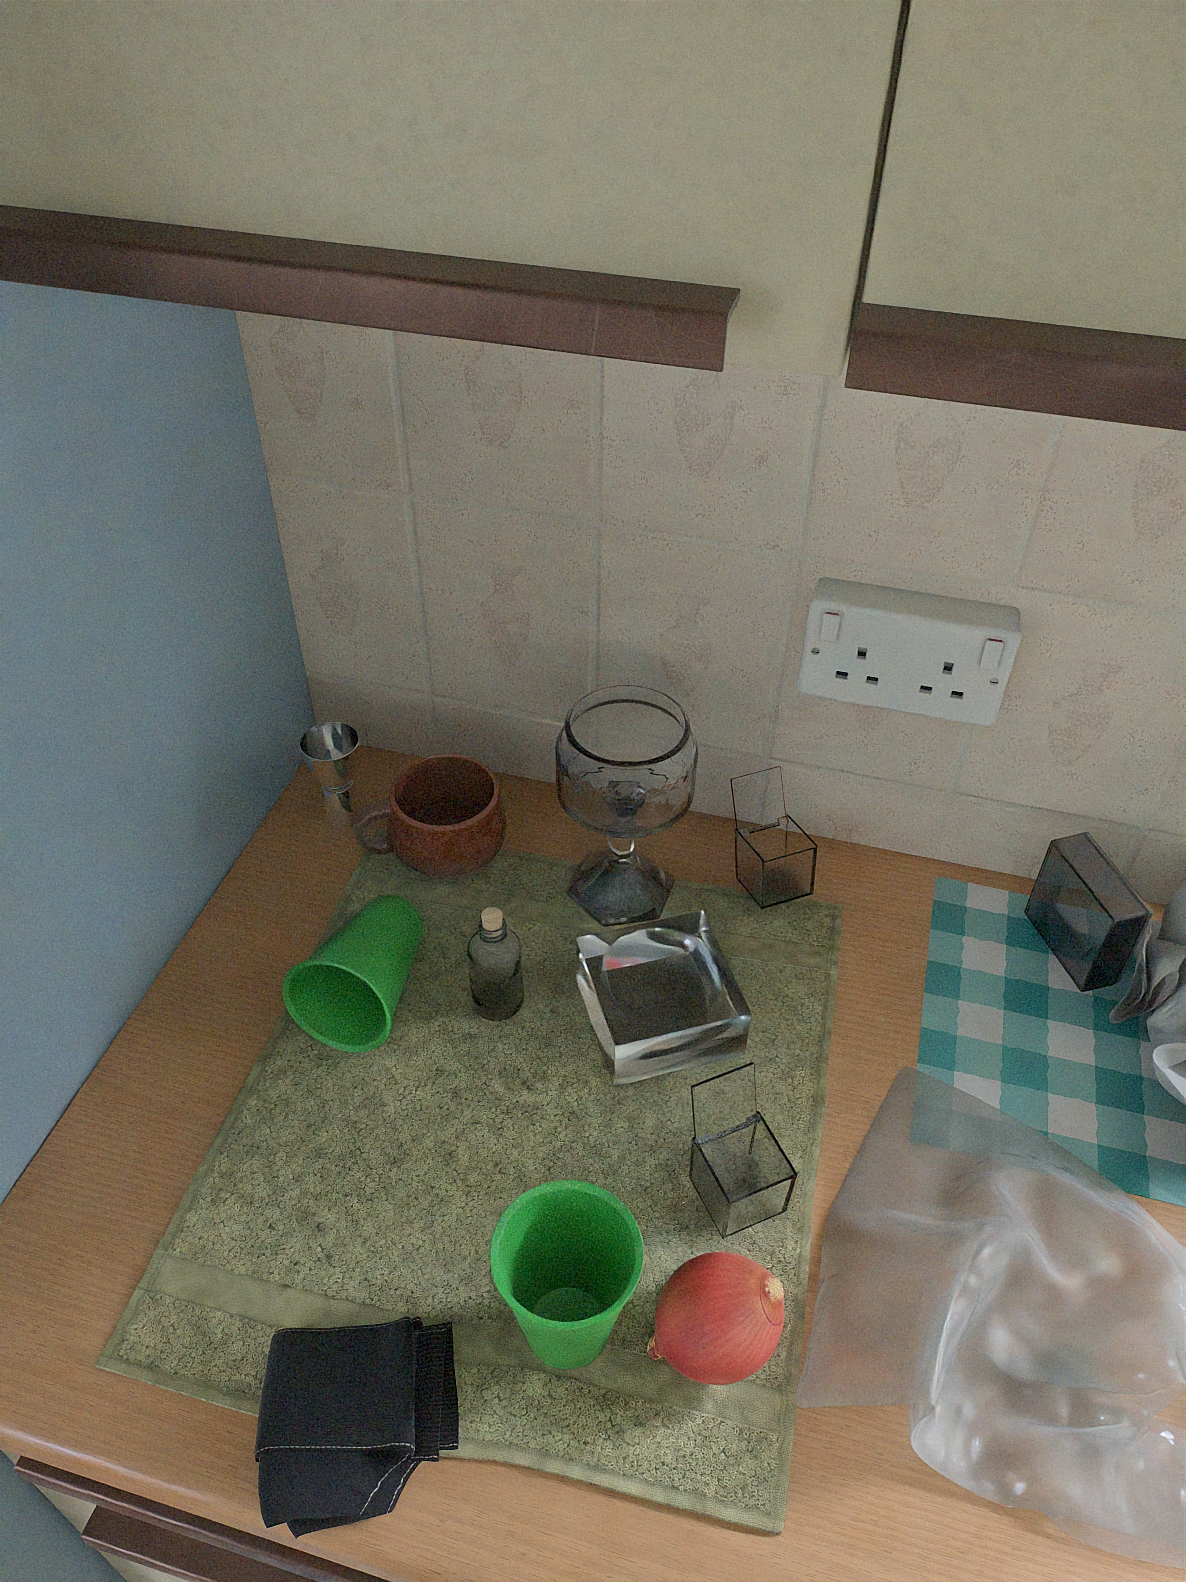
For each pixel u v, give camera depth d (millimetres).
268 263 464
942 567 834
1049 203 400
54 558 716
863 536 835
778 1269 755
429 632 1003
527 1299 717
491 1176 799
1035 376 414
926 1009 906
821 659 872
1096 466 758
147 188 484
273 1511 634
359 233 472
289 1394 676
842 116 400
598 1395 699
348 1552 648
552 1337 648
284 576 1002
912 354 420
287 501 952
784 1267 756
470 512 911
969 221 410
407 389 855
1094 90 376
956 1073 865
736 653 931
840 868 1013
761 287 444
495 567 939
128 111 465
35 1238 770
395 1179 797
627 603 928
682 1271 693
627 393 811
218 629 915
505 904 974
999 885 1000
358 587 991
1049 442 756
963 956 944
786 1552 646
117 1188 795
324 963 826
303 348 856
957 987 922
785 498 832
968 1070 867
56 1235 771
